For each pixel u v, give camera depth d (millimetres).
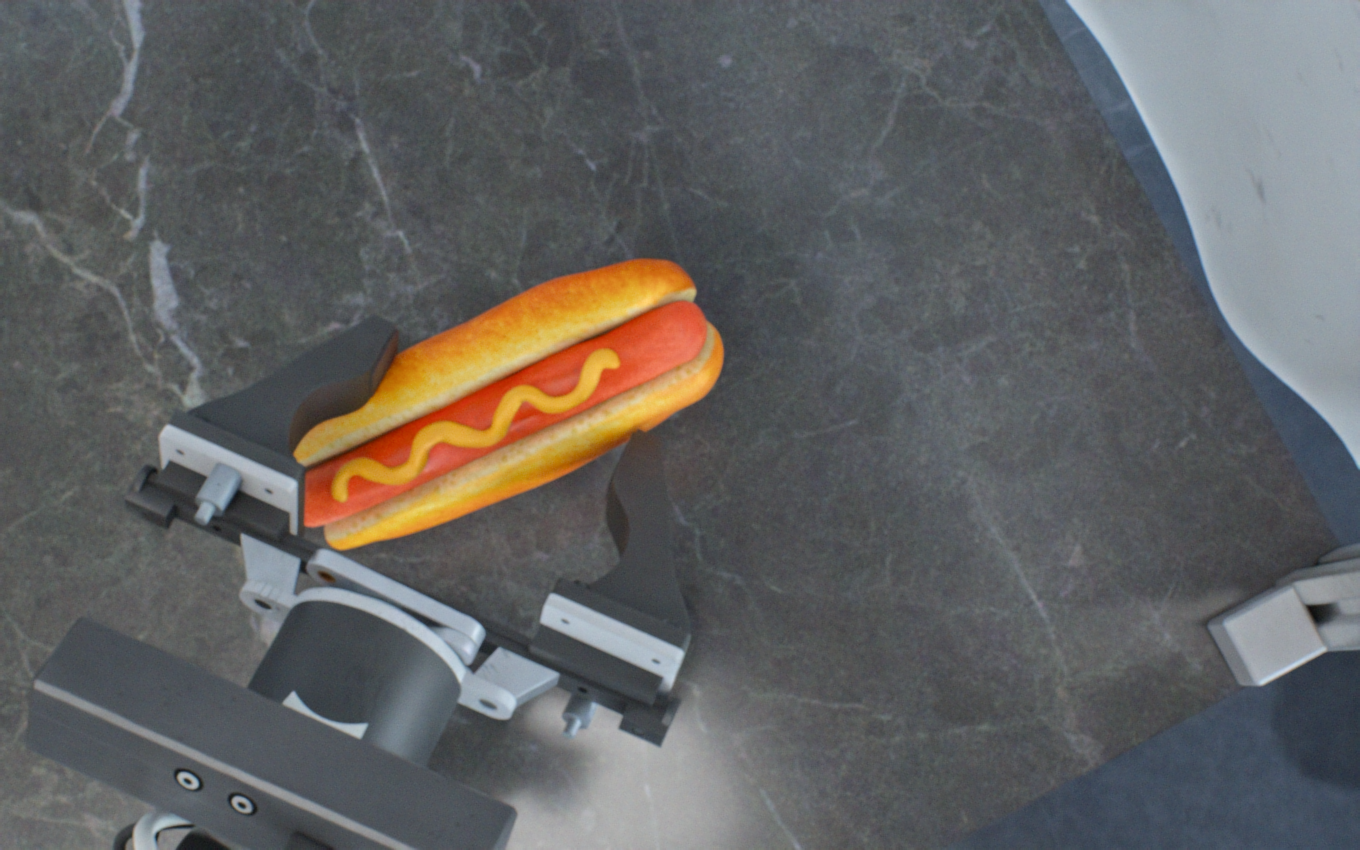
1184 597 805
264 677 600
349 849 531
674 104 828
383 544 810
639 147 826
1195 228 816
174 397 817
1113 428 812
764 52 830
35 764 802
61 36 834
